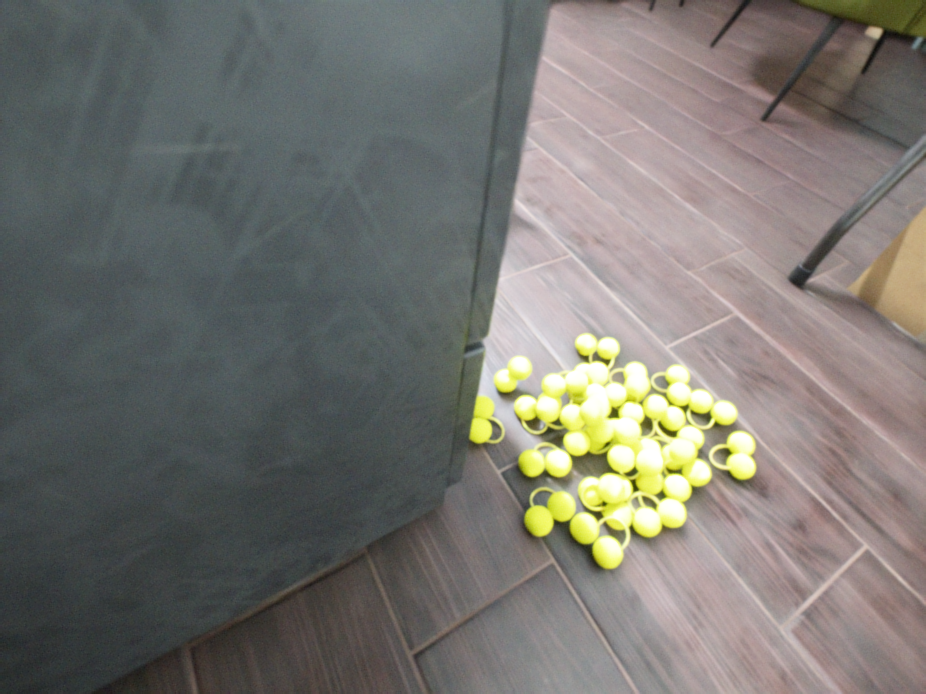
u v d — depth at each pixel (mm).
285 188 161
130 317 165
